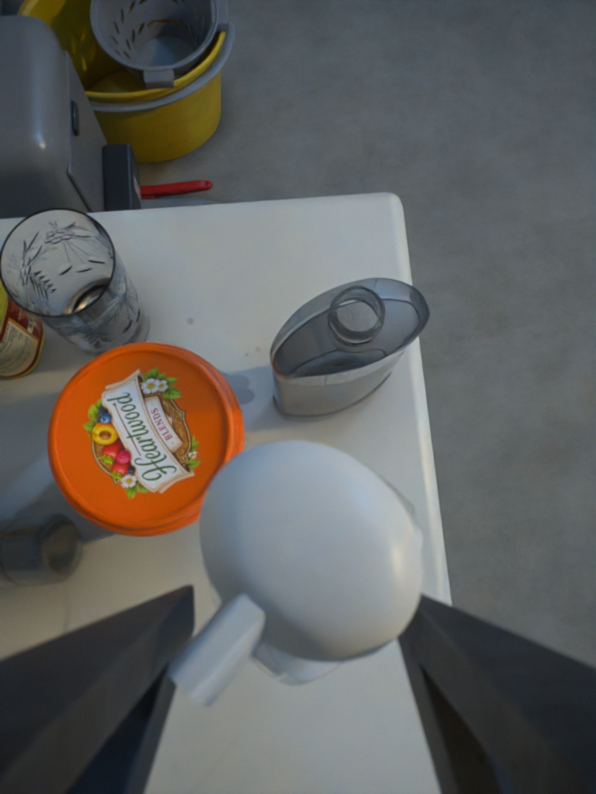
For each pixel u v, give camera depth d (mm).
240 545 113
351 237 537
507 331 1411
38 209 857
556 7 1554
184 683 108
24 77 770
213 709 471
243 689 474
